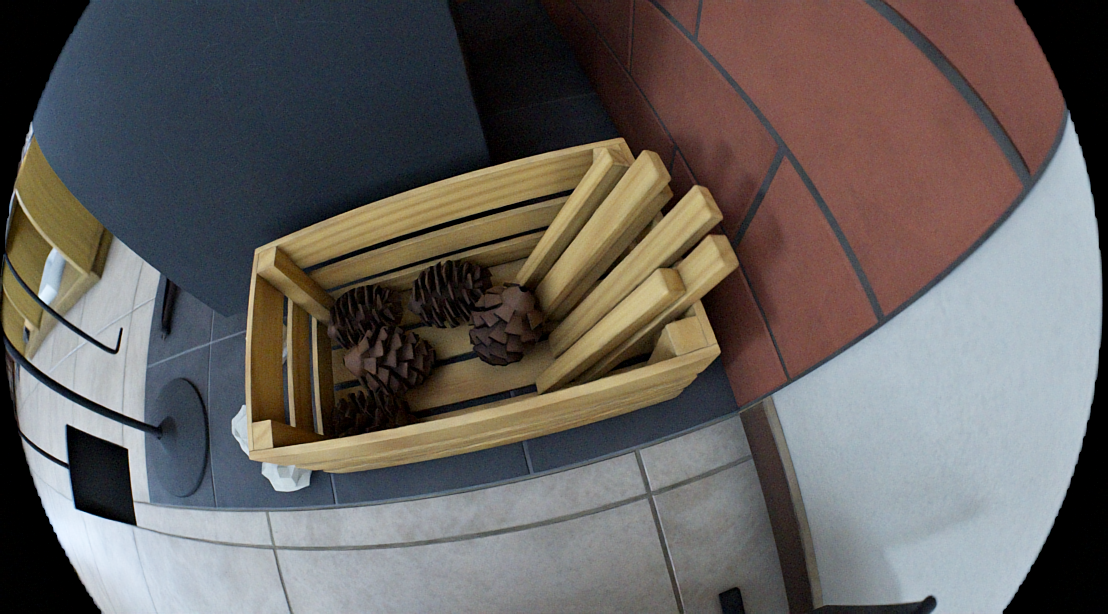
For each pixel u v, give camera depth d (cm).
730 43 22.8
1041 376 6.1
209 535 35.4
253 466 39.5
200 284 37.3
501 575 34.6
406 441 26.9
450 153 34.4
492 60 66.4
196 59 16.7
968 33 5.7
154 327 49.6
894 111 12.1
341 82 24.5
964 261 10.5
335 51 22.0
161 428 37.9
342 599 33.2
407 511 37.8
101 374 47.1
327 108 26.0
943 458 12.6
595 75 57.4
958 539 10.0
